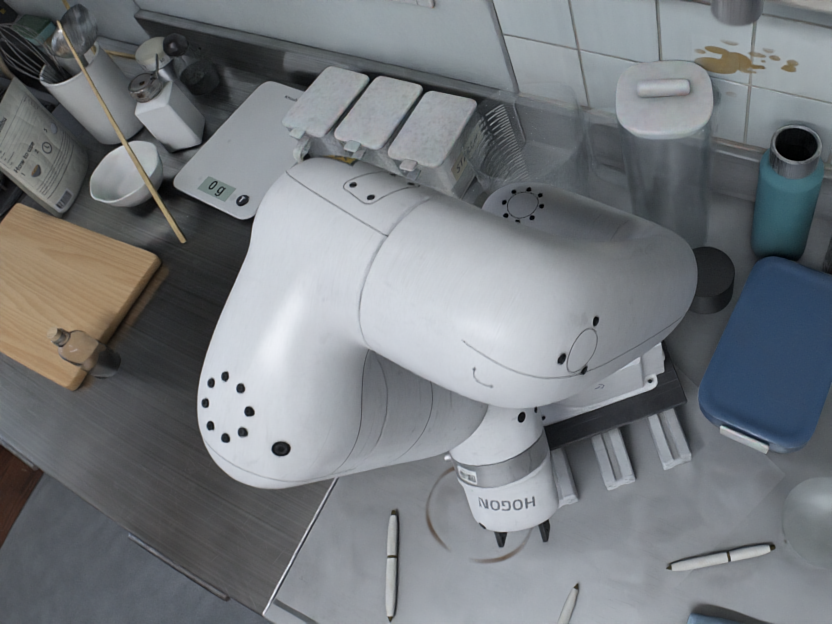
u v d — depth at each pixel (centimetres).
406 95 87.3
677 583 61.3
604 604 60.5
